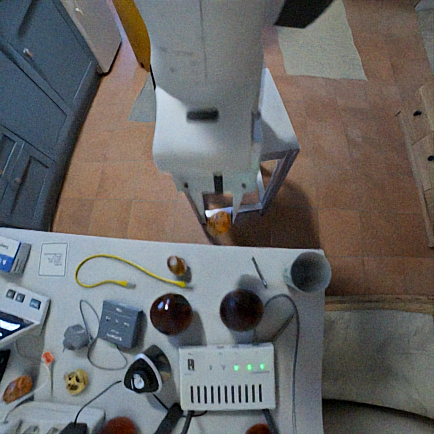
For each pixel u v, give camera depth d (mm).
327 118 1458
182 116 133
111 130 1557
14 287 475
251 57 122
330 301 890
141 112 1581
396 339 629
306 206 1282
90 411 392
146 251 498
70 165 1500
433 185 1114
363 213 1241
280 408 381
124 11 1246
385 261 1146
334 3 1867
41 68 1119
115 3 1257
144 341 441
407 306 671
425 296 1030
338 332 658
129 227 1322
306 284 421
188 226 1298
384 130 1404
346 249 1190
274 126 639
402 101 1471
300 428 368
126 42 1905
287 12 152
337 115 1462
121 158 1472
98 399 407
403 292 1086
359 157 1352
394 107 1459
